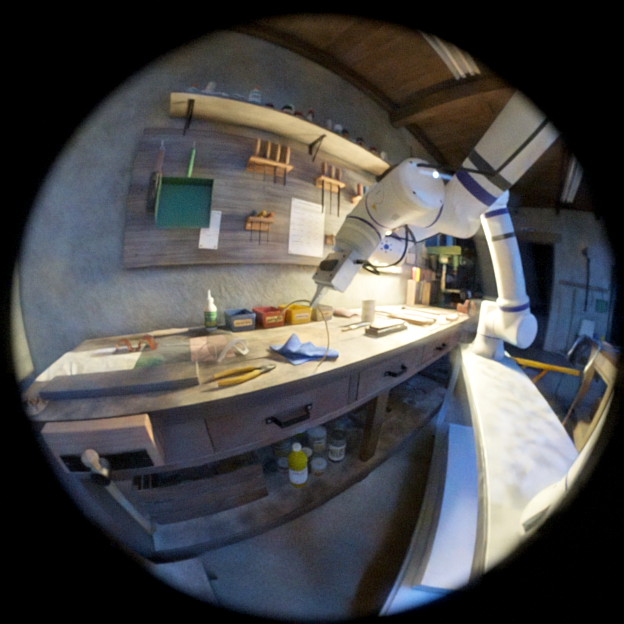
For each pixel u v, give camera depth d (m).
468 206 0.285
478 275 3.181
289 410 0.489
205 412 0.325
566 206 1.365
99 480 0.136
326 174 1.017
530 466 0.208
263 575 0.373
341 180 1.084
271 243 0.931
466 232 0.347
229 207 0.779
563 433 0.234
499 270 0.633
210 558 0.396
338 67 0.806
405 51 0.558
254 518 0.541
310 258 1.071
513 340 0.624
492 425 0.376
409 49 0.527
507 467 0.236
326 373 0.481
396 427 1.121
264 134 0.787
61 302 0.421
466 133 1.268
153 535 0.323
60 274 0.401
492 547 0.098
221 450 0.394
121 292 0.602
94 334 0.543
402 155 1.435
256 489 0.618
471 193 0.262
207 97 0.454
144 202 0.561
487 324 0.813
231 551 0.460
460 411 1.445
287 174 0.891
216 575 0.322
